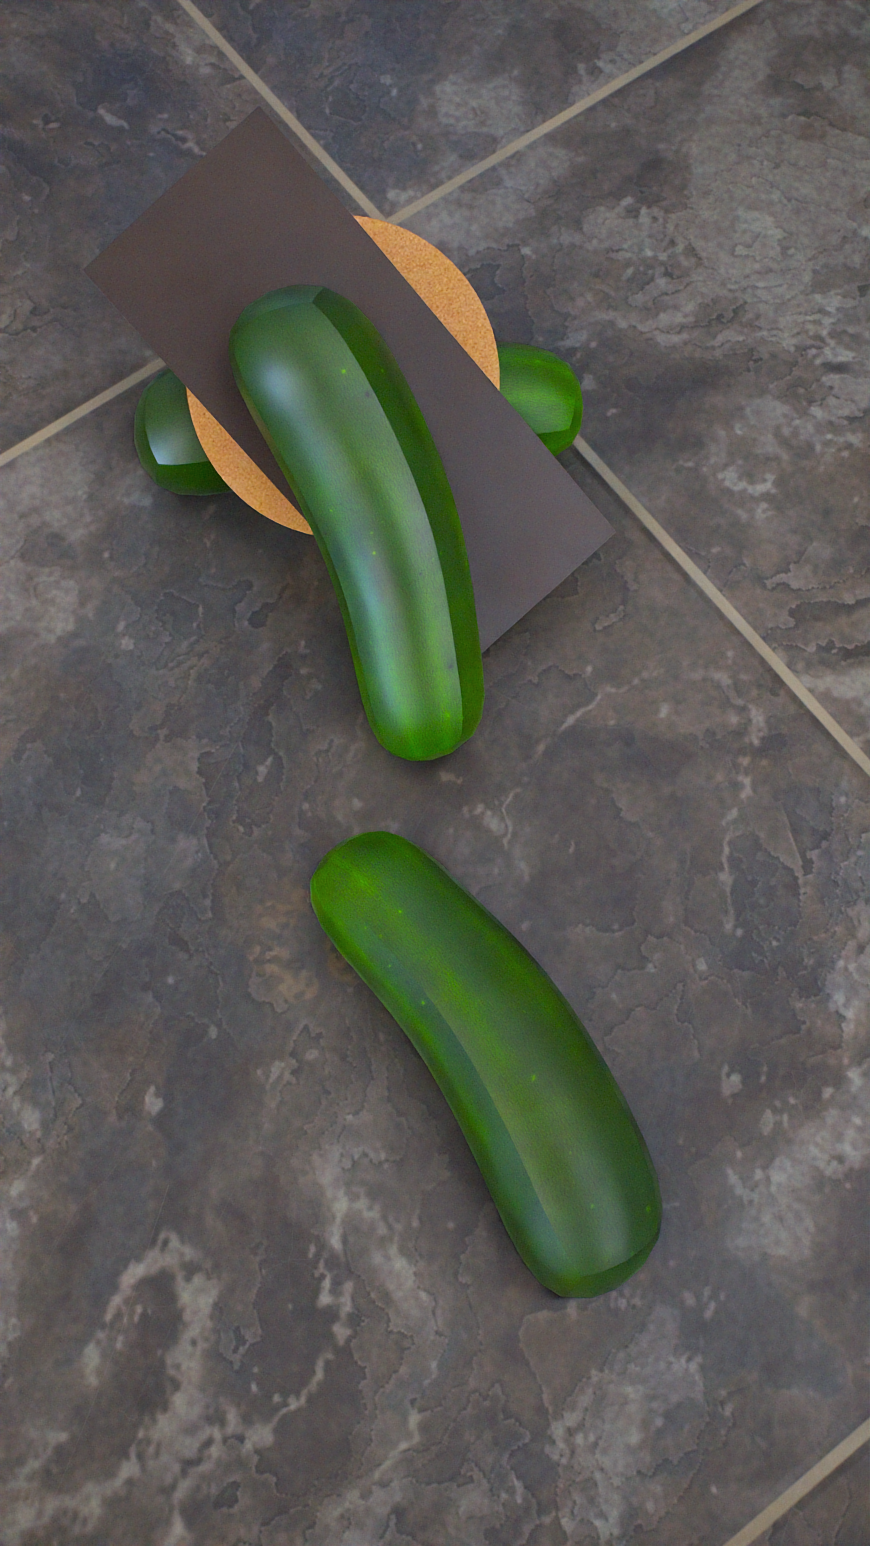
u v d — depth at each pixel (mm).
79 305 573
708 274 580
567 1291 432
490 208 589
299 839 506
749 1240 466
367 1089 479
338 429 455
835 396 563
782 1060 483
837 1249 465
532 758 516
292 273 490
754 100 607
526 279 579
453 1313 458
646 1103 479
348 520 467
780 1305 459
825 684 526
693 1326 457
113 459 552
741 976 492
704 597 536
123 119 602
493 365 509
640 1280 462
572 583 537
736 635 531
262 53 613
